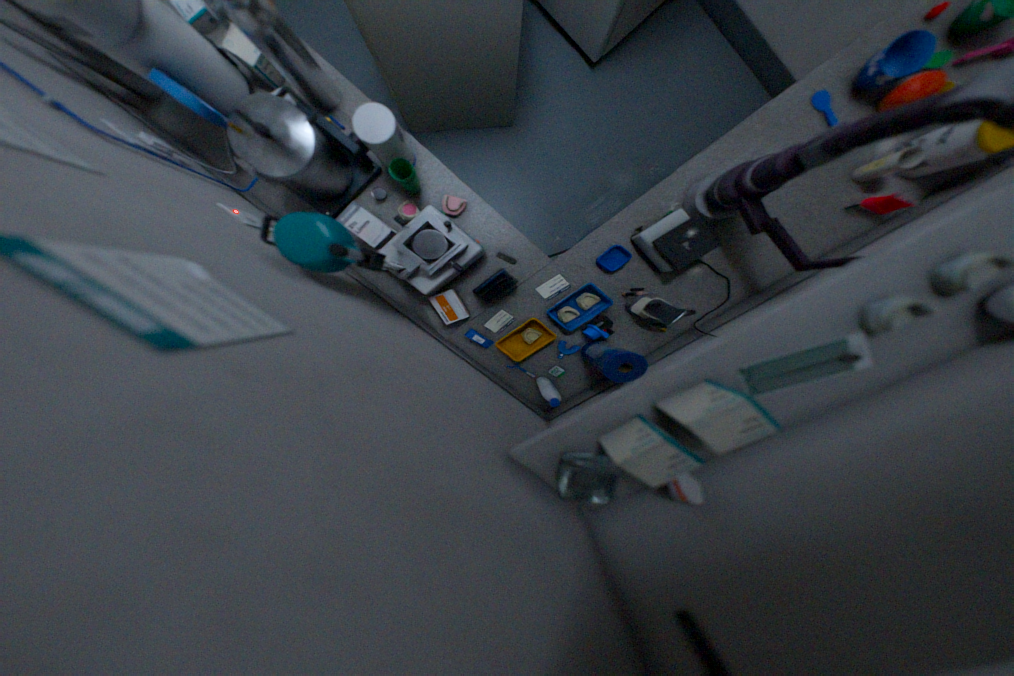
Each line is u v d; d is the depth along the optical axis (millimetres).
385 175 724
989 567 230
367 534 220
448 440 414
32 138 343
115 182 389
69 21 435
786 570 299
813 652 247
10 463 134
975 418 308
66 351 187
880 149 642
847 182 669
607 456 460
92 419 168
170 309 269
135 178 434
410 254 665
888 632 233
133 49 492
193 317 280
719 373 395
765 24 1107
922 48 542
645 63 1265
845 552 284
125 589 127
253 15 459
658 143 1370
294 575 170
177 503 162
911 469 305
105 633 115
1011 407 298
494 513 346
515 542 328
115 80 630
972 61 581
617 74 1285
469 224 754
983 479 269
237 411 232
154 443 178
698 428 347
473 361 871
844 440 365
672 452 362
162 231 368
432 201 740
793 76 1177
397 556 222
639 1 1058
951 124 313
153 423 186
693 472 456
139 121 665
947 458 295
